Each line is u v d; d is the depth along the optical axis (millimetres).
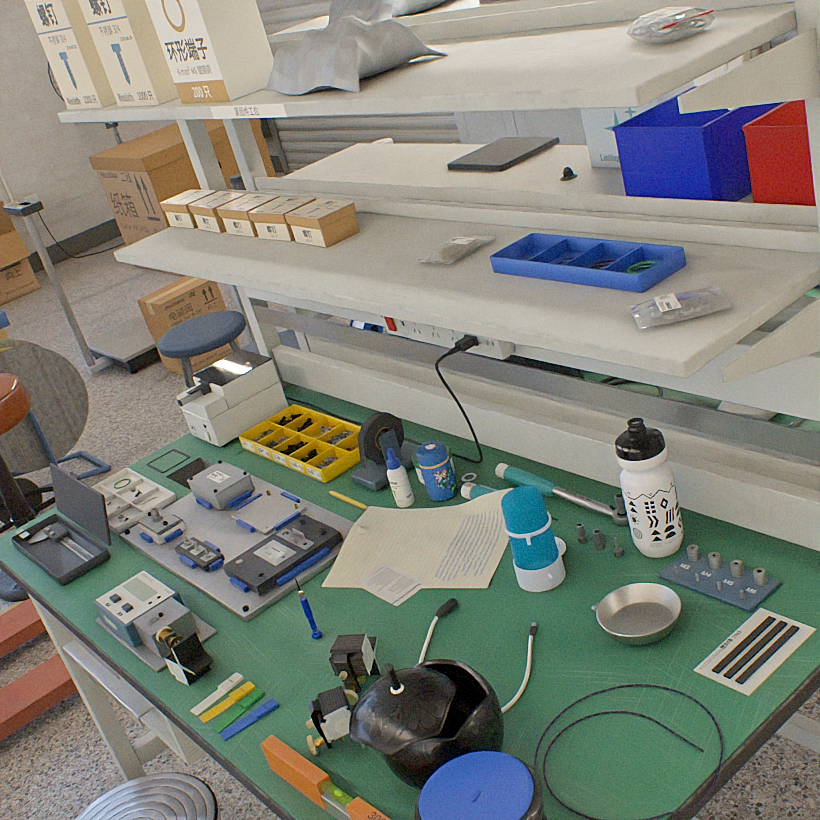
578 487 1791
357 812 1228
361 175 2192
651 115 1560
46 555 2066
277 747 1358
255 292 2332
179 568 1875
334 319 5134
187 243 2076
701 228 1372
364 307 1535
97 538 2080
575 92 1046
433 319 1417
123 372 5256
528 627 1508
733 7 1191
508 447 1904
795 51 1085
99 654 1760
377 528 1825
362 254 1720
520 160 1955
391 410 2159
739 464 1626
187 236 2125
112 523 2112
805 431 1367
